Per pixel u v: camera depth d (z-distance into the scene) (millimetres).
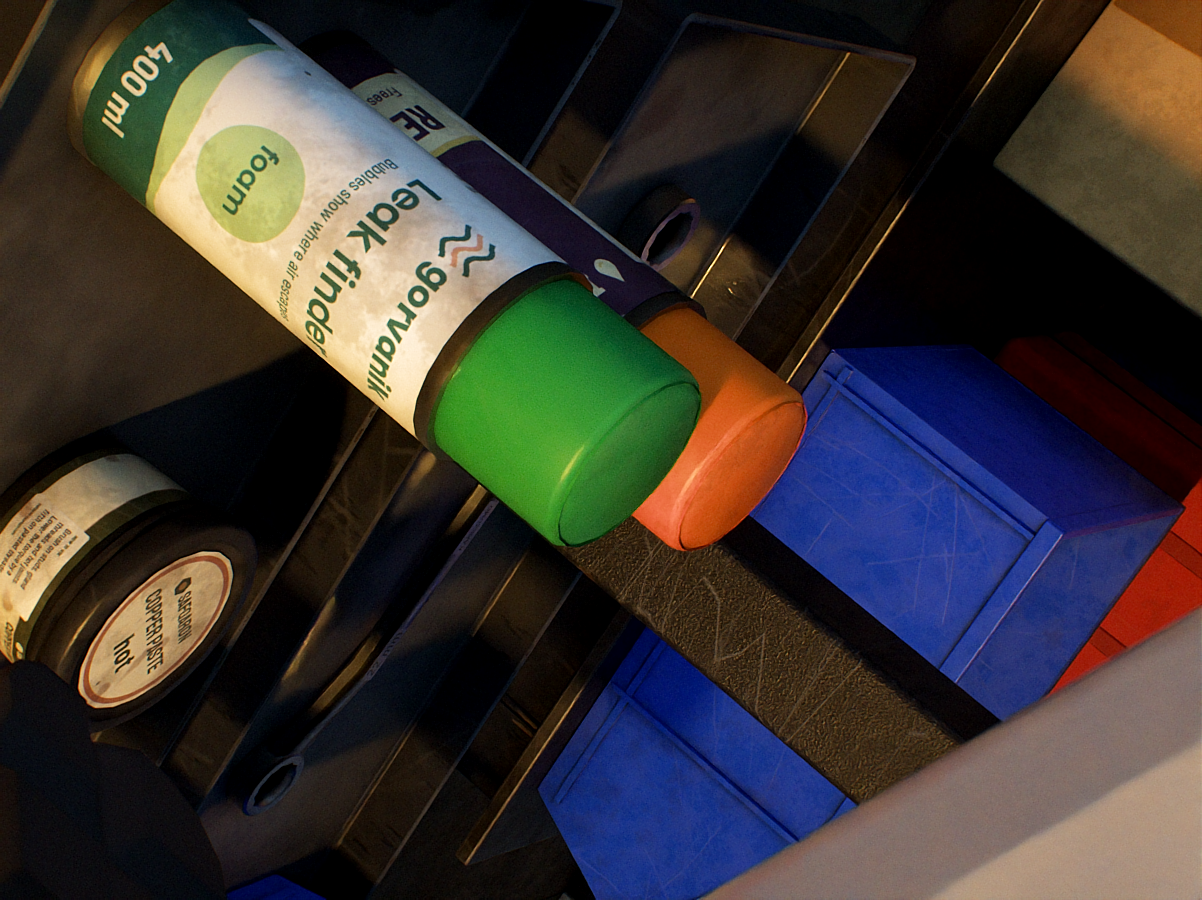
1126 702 86
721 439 826
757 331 1425
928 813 87
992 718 970
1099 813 83
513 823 1503
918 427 1380
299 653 1202
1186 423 1637
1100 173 1375
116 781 143
